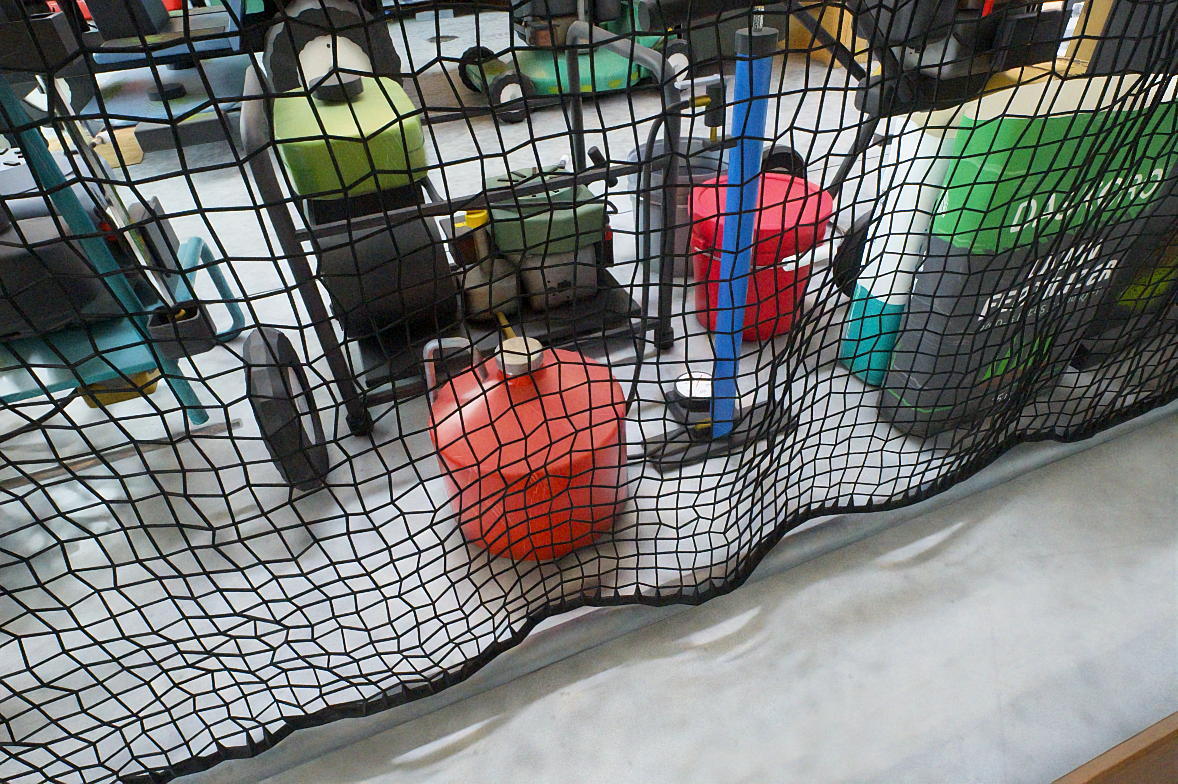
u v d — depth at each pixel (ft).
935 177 2.881
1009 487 3.025
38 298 2.494
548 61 7.961
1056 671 2.348
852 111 7.489
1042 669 2.357
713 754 2.196
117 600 2.816
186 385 2.874
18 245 1.058
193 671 2.538
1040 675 2.340
